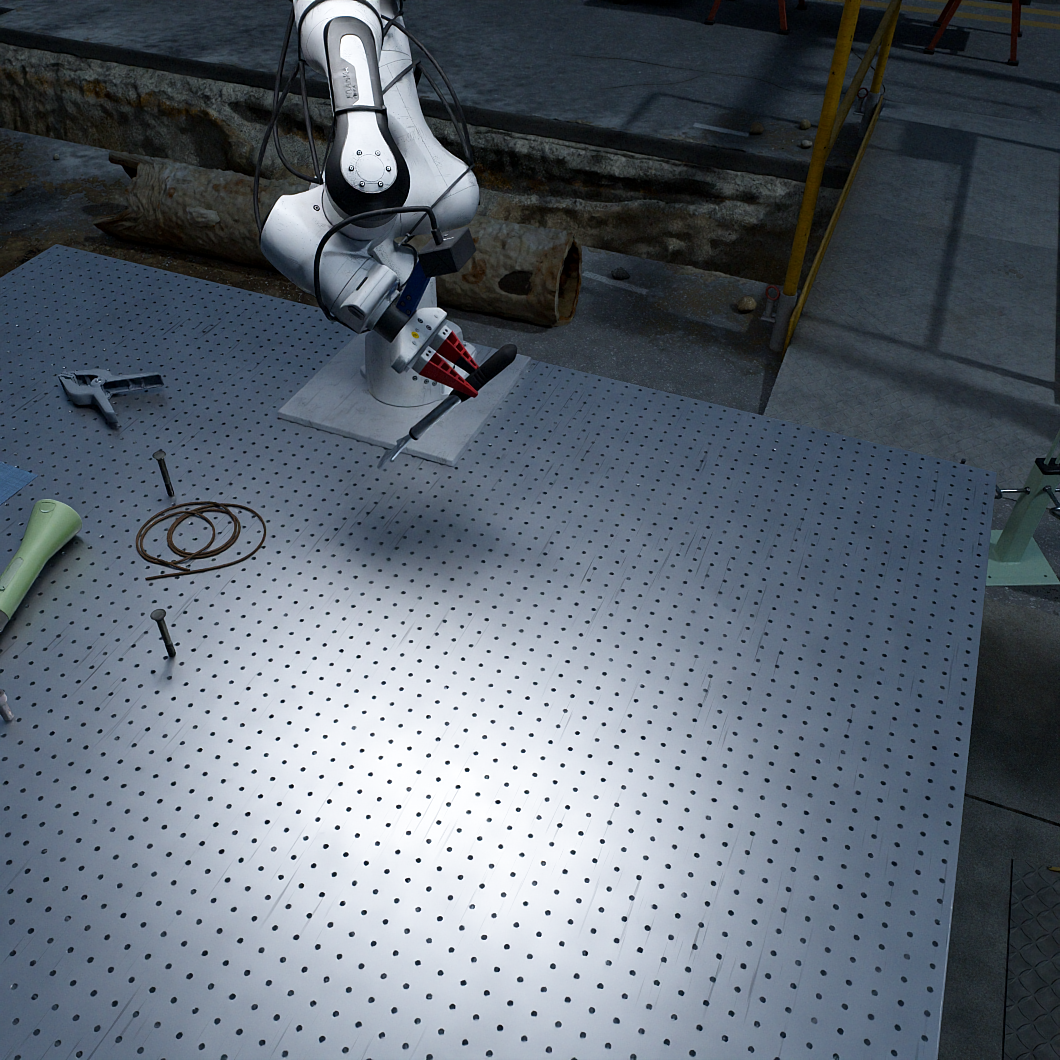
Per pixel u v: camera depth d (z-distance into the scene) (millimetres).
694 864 1077
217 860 1072
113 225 3576
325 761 1166
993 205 3915
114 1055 926
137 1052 930
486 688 1249
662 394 1727
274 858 1074
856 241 3669
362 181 1147
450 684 1253
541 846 1090
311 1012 957
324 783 1144
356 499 1510
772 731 1208
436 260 1173
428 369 1260
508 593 1371
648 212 4594
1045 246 3664
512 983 980
